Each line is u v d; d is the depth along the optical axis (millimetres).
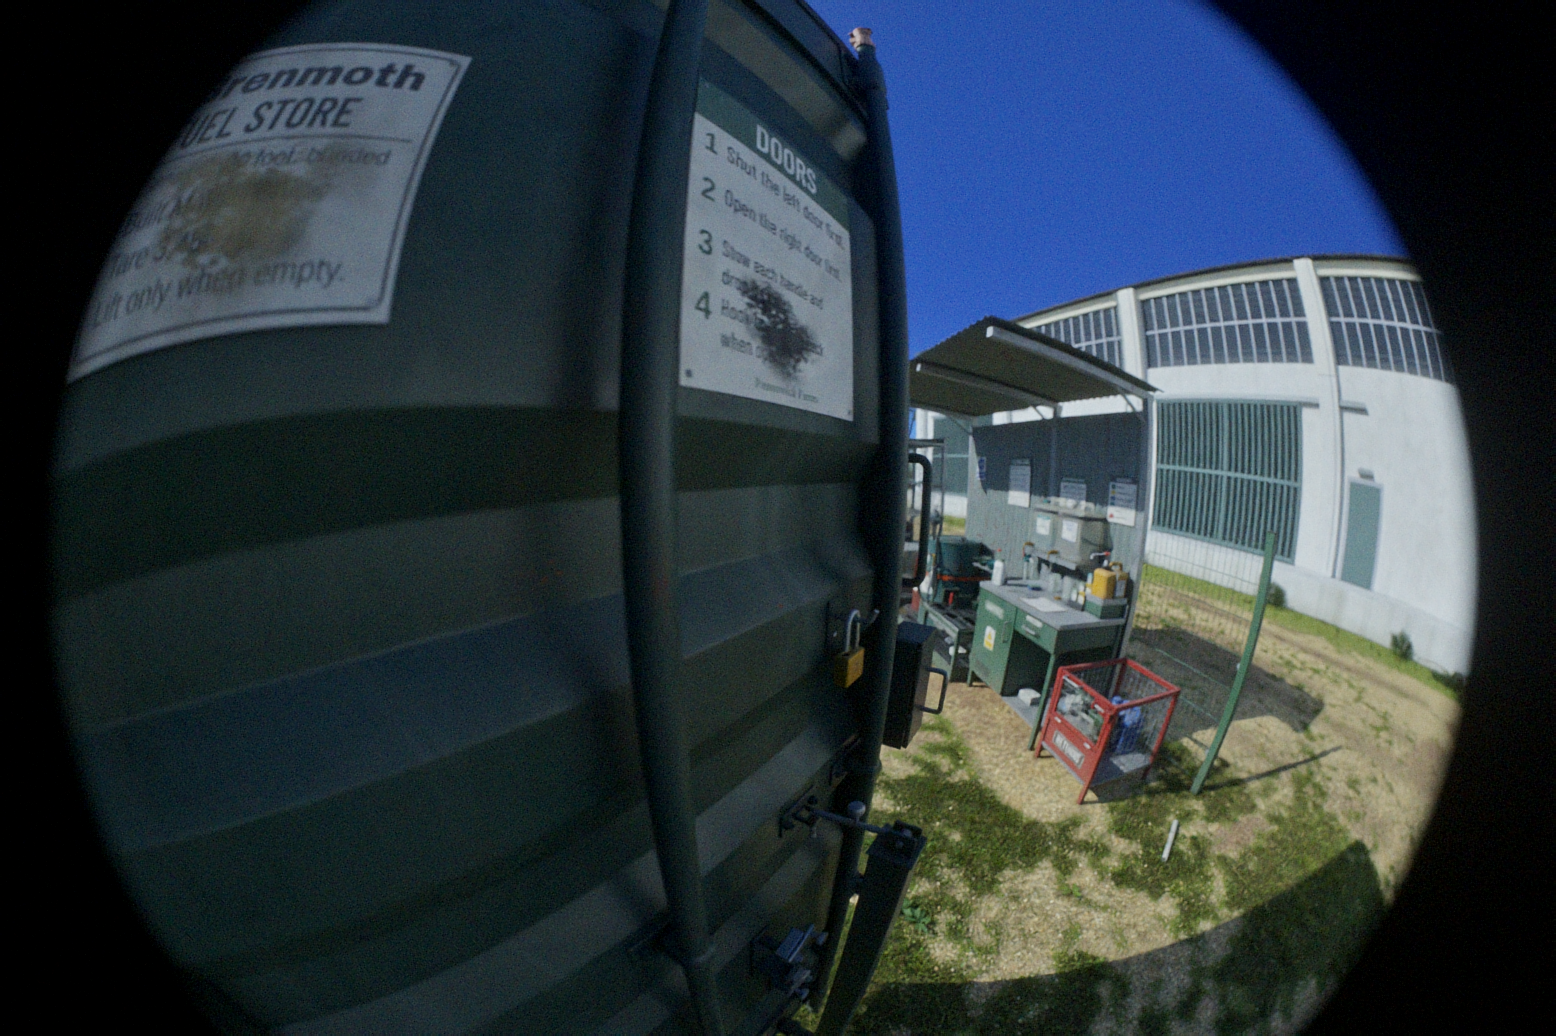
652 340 218
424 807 184
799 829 682
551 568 283
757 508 463
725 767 479
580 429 259
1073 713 2067
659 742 267
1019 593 2754
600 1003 332
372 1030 102
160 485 59
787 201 374
